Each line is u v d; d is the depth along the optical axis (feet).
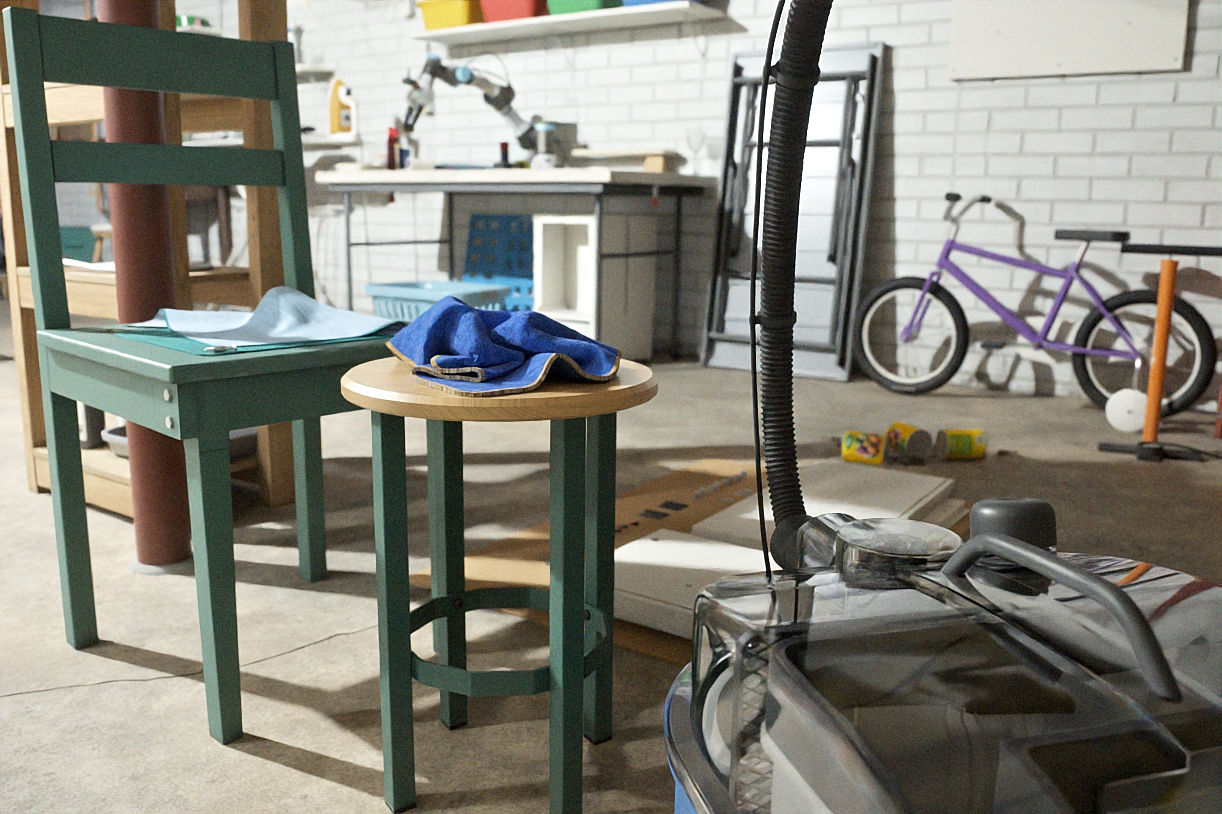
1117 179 10.714
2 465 7.747
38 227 4.268
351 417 9.707
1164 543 6.338
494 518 6.666
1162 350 8.492
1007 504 2.470
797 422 9.801
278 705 4.133
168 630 4.831
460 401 2.914
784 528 3.016
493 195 15.622
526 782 3.616
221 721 3.793
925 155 11.830
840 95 12.062
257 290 6.521
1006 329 11.601
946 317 11.959
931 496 6.584
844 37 12.148
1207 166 10.216
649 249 13.190
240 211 19.189
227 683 3.789
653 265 13.309
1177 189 10.393
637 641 4.769
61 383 4.250
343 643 4.733
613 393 3.073
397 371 3.363
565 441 3.060
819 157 12.250
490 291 13.699
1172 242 10.492
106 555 5.831
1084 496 7.380
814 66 2.613
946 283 11.904
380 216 17.067
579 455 3.099
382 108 16.673
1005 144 11.293
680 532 6.378
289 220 5.141
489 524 6.539
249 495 7.083
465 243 16.092
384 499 3.193
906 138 11.910
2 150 6.593
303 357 3.779
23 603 5.107
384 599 3.267
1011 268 11.471
